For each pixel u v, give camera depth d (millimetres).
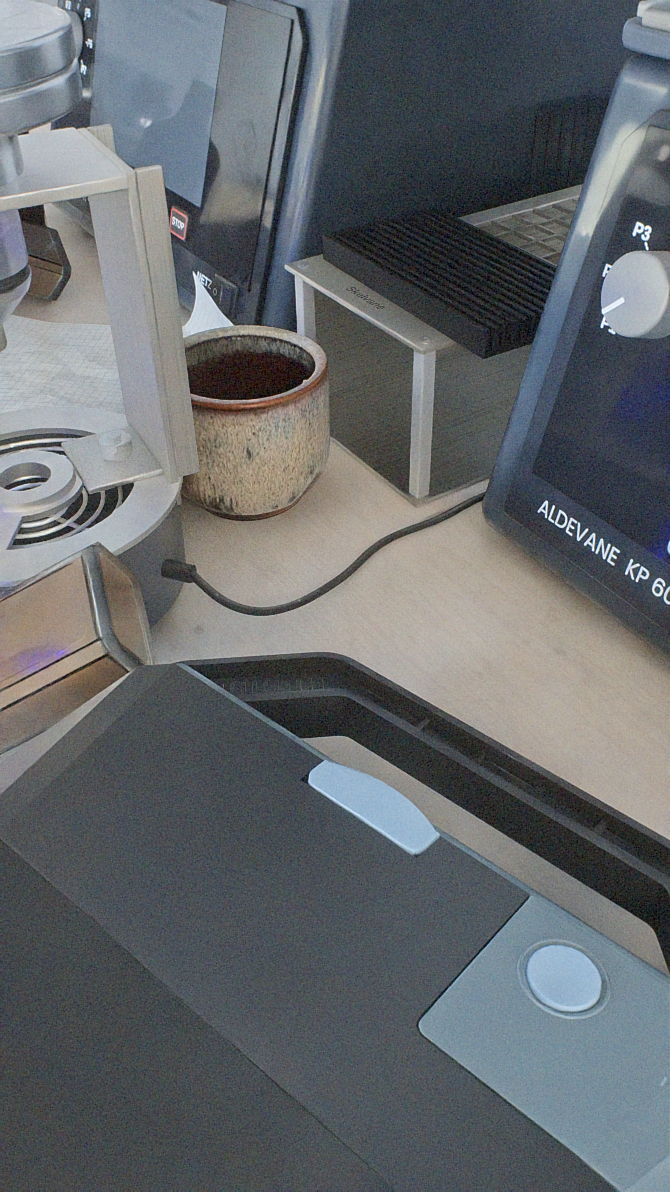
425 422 506
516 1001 242
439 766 347
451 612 469
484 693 429
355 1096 220
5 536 420
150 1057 226
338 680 380
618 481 419
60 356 668
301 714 368
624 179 397
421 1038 232
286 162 569
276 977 243
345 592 482
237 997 237
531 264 514
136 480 448
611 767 397
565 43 604
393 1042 231
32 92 321
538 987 245
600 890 322
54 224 858
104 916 254
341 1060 226
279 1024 233
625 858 308
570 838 319
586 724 415
